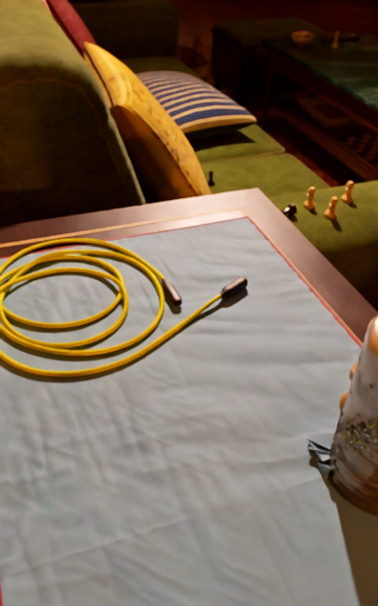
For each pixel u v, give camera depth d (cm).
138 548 36.3
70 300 56.3
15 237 65.4
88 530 37.2
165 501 39.0
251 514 38.4
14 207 79.2
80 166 78.3
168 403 46.0
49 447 42.4
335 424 44.6
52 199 79.4
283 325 53.9
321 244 96.2
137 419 44.6
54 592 34.1
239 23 302.5
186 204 72.3
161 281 59.1
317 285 59.1
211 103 166.0
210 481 40.3
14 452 42.0
